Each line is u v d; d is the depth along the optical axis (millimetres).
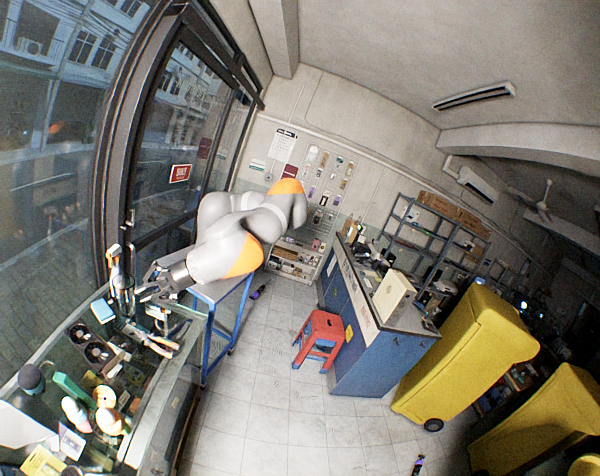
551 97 588
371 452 1079
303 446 1056
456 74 1251
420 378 1449
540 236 3330
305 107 2547
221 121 1518
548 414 459
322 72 2373
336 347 1676
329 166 2834
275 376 1588
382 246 3265
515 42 459
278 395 1422
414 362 1464
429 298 3151
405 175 2865
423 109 2310
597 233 1127
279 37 1366
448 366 1264
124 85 519
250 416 1170
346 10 1040
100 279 780
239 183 2877
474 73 1079
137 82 540
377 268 2241
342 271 2425
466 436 1177
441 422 1234
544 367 1670
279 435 1096
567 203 1553
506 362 988
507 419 845
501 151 1584
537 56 406
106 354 399
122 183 696
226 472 701
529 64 525
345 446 1114
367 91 2470
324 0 972
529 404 721
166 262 1016
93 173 591
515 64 638
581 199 1130
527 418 639
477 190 2770
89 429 173
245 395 1320
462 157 2776
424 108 2267
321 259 3068
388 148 2752
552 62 338
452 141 2339
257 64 1722
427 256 2844
